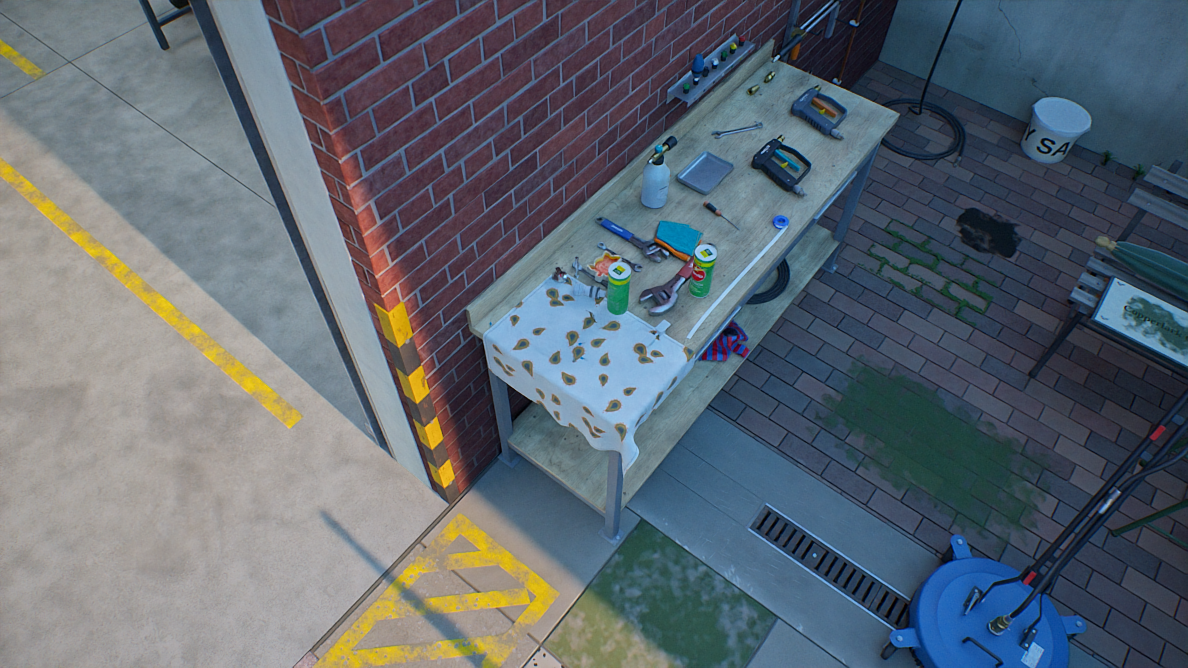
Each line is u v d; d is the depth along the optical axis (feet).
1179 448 10.518
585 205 8.639
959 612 8.721
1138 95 13.034
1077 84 13.557
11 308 11.788
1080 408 10.888
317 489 10.082
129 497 9.984
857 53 14.297
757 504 10.010
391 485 10.126
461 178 6.644
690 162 9.456
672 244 8.532
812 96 10.065
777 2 10.114
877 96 14.990
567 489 9.594
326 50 4.861
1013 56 13.955
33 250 12.493
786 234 8.765
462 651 8.910
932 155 13.926
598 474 9.533
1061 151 13.656
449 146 6.309
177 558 9.518
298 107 5.291
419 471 9.881
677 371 7.678
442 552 9.606
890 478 10.233
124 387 10.969
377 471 10.242
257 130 6.320
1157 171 9.895
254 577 9.392
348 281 6.932
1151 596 9.313
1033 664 8.385
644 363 7.719
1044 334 11.646
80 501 9.942
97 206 13.088
